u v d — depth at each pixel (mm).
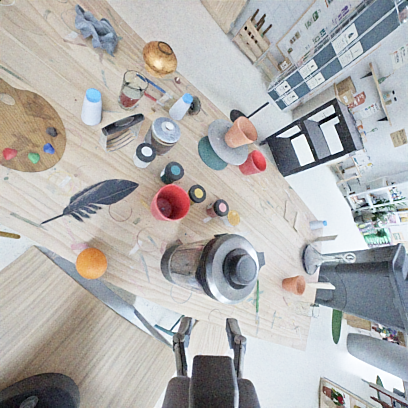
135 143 577
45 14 477
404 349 2523
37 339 350
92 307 429
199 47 2133
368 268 1325
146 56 586
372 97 2773
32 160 393
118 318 460
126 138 562
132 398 427
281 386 1777
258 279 762
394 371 2472
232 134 613
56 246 400
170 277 496
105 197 491
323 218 3195
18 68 414
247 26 2453
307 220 1156
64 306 393
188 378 94
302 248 1051
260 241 832
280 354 1861
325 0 2124
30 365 336
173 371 506
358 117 3107
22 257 365
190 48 2020
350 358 3007
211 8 2438
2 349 320
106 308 449
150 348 487
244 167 810
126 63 609
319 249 1197
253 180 890
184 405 77
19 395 295
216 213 639
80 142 476
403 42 2216
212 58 2241
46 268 388
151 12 1762
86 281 896
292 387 1881
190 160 693
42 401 309
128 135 568
